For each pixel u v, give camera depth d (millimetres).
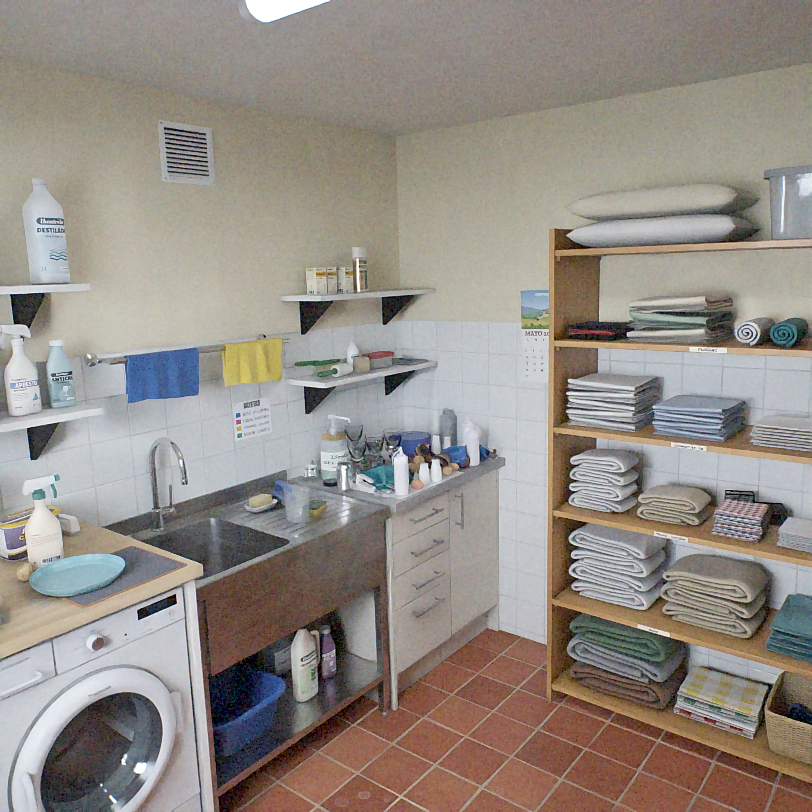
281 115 3011
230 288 2886
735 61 2434
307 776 2641
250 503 2844
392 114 3094
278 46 2127
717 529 2574
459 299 3512
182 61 2248
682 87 2736
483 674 3274
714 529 2576
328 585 2608
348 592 2698
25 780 1724
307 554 2501
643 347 2560
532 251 3232
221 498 2920
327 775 2643
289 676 2937
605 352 3090
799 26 2091
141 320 2590
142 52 2147
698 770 2612
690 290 2834
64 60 2199
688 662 3076
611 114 2917
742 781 2550
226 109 2795
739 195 2400
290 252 3118
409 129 3430
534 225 3205
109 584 1953
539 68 2447
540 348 3276
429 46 2172
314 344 3277
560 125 3057
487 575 3526
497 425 3487
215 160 2776
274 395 3115
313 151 3171
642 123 2848
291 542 2490
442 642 3261
